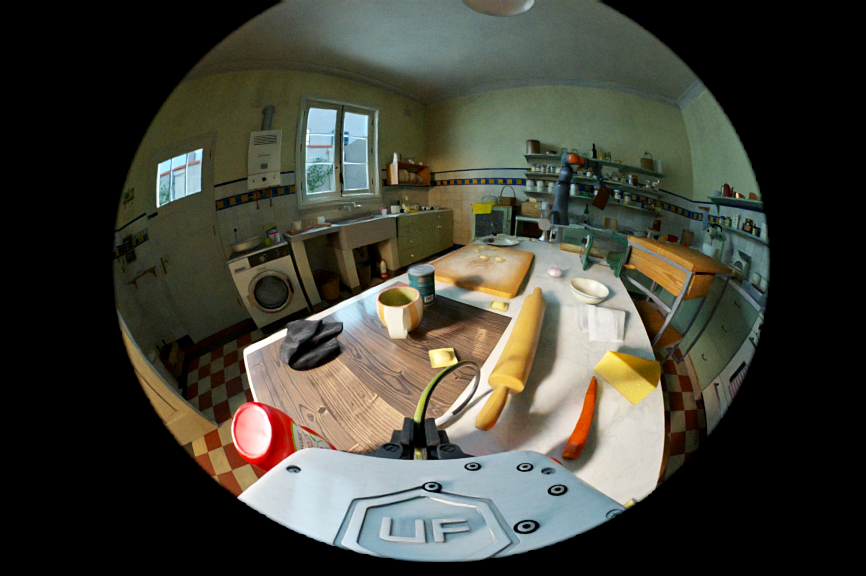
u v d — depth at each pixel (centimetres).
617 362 17.4
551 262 74.6
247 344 96.9
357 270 210.6
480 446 13.7
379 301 33.5
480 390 23.0
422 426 8.9
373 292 53.4
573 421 14.0
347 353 29.7
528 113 190.2
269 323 117.7
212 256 91.2
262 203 130.8
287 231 150.0
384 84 179.4
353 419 16.8
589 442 9.4
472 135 256.4
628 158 133.7
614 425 10.0
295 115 117.1
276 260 120.4
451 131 272.6
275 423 5.3
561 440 11.7
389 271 251.4
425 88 208.2
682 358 43.1
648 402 9.8
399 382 24.5
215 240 92.2
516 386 19.7
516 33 55.6
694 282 26.8
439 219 302.2
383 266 241.1
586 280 48.0
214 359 61.9
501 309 43.5
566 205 150.2
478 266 67.0
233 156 81.5
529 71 129.0
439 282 59.5
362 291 208.8
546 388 21.2
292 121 118.6
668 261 41.5
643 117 81.9
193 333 62.3
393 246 236.1
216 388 39.4
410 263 268.9
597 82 93.0
